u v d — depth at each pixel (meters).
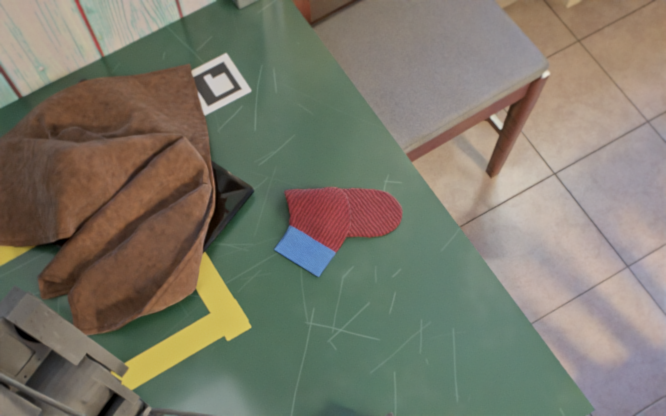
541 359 0.885
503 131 1.694
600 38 2.017
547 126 1.932
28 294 0.467
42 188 0.892
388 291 0.918
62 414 0.503
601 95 1.959
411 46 1.461
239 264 0.935
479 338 0.896
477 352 0.890
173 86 1.018
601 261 1.807
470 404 0.870
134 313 0.898
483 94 1.421
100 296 0.901
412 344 0.895
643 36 2.015
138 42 1.048
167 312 0.917
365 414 0.869
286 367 0.890
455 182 1.887
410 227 0.945
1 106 1.018
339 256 0.935
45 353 0.511
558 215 1.850
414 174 0.970
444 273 0.924
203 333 0.906
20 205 0.939
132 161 0.915
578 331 1.751
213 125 1.001
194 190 0.928
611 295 1.778
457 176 1.892
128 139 0.904
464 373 0.882
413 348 0.894
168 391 0.884
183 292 0.893
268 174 0.975
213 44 1.044
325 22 1.485
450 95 1.421
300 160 0.981
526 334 0.896
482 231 1.841
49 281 0.929
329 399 0.876
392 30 1.470
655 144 1.907
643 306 1.767
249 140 0.992
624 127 1.926
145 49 1.044
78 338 0.496
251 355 0.896
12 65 0.967
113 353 0.901
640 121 1.930
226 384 0.885
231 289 0.924
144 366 0.895
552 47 2.011
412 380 0.881
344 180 0.969
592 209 1.853
